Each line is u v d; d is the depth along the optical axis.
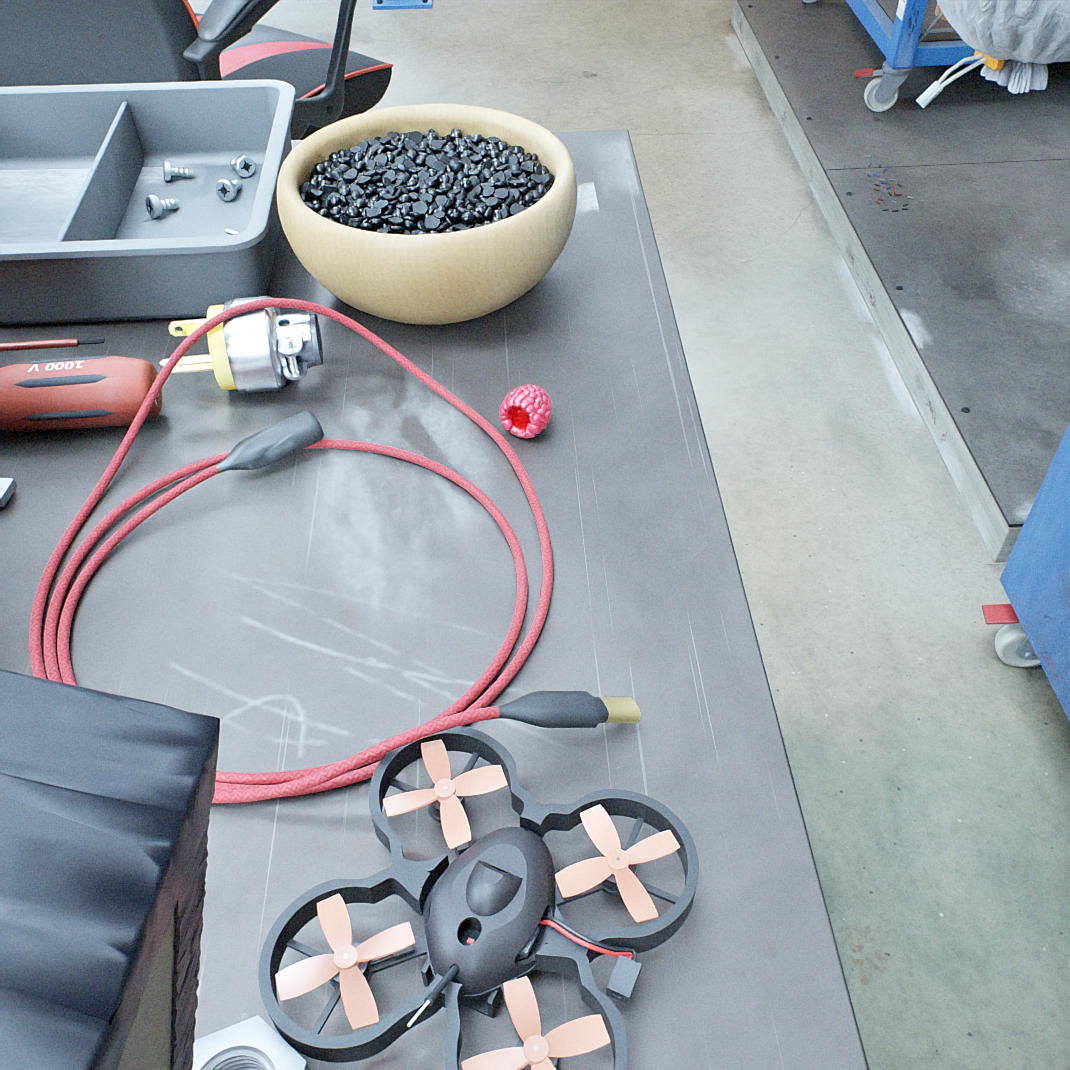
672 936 0.291
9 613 0.377
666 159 2.493
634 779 0.326
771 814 0.317
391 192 0.482
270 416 0.454
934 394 1.748
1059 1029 1.100
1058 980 1.135
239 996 0.281
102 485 0.418
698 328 2.002
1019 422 1.666
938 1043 1.091
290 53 1.766
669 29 3.063
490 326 0.500
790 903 0.297
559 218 0.469
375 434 0.445
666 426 0.446
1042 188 2.196
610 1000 0.279
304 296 0.520
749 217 2.295
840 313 2.030
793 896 0.298
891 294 1.928
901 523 1.624
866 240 2.064
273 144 0.537
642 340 0.490
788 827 0.313
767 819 0.315
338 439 0.443
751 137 2.567
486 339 0.493
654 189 2.391
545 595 0.374
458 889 0.275
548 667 0.357
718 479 1.701
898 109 2.475
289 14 3.183
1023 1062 1.078
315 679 0.354
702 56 2.921
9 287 0.484
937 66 2.644
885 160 2.298
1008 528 1.514
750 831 0.313
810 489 1.681
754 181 2.410
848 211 2.145
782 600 1.517
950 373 1.758
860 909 1.191
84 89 0.587
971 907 1.192
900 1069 1.074
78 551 0.392
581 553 0.394
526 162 0.502
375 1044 0.257
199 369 0.447
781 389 1.865
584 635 0.366
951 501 1.657
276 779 0.323
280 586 0.384
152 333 0.499
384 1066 0.268
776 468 1.718
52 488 0.423
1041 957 1.152
